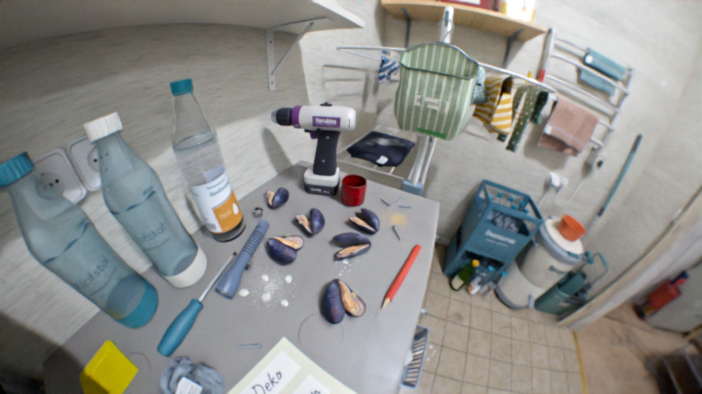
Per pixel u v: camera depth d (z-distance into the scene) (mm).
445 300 1039
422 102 362
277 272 284
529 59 615
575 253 590
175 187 269
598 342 530
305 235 358
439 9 576
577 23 378
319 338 207
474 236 945
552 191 848
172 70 197
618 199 583
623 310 614
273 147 489
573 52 464
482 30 660
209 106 286
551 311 815
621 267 472
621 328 512
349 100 798
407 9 654
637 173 454
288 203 433
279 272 285
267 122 439
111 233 165
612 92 405
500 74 733
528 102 395
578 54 453
